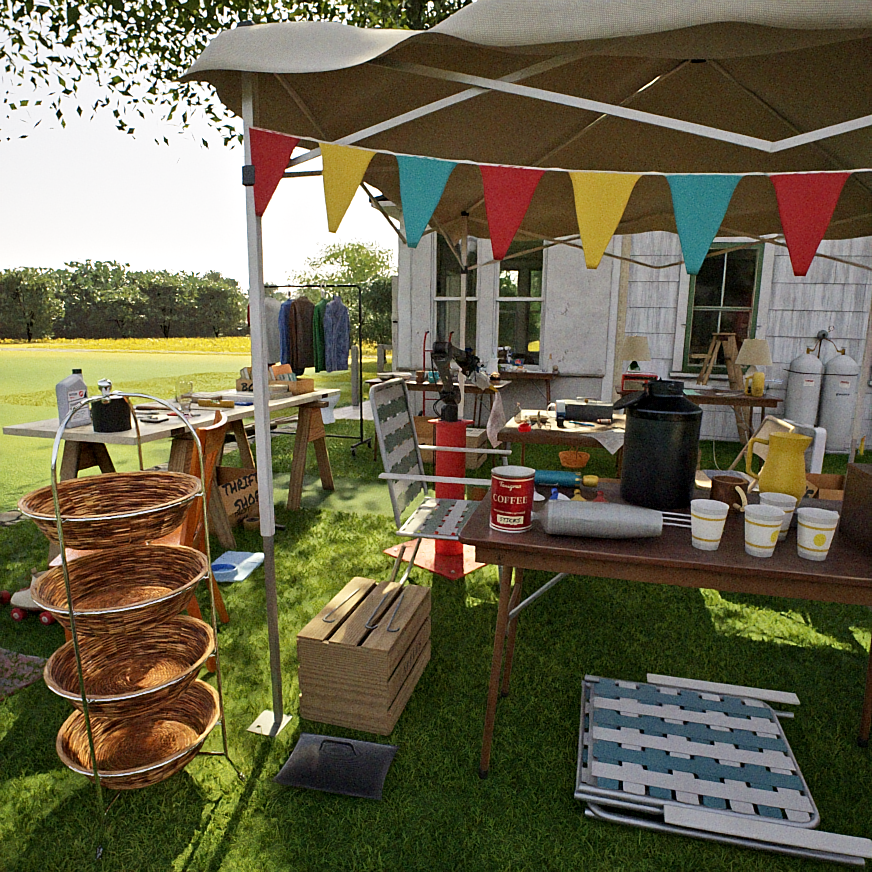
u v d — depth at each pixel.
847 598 1.142
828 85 1.987
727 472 3.160
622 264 6.420
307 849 1.307
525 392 6.956
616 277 6.441
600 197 1.235
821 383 6.126
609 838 1.361
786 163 2.732
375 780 1.466
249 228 1.464
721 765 1.476
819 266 5.924
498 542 1.287
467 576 2.838
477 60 1.780
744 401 4.312
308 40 1.342
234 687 1.909
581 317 6.607
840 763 1.587
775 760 1.491
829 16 1.033
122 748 1.479
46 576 1.372
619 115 1.203
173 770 1.401
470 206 3.598
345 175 1.370
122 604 1.395
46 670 1.344
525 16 1.156
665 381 1.611
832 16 1.032
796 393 5.895
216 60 1.303
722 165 2.734
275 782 1.470
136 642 1.592
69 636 1.844
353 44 1.330
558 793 1.497
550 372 6.346
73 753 1.405
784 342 6.151
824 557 1.194
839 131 1.115
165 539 2.029
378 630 1.766
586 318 6.595
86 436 2.436
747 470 1.621
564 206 3.350
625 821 1.365
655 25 1.087
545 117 2.215
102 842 1.277
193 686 1.652
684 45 1.408
